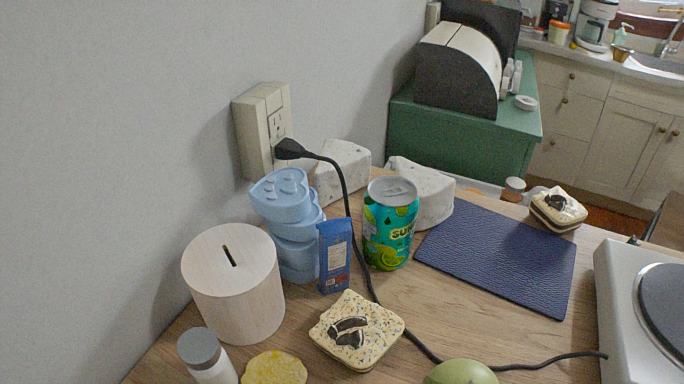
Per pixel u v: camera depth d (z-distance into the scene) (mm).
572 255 467
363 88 808
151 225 343
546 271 448
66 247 250
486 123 923
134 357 347
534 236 504
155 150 325
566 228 489
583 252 476
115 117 272
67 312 257
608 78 1477
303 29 510
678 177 1528
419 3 1081
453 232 517
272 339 386
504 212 557
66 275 253
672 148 1474
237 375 343
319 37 560
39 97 201
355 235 521
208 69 361
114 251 302
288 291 442
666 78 1309
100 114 257
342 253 392
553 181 2000
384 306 423
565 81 1605
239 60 403
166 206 357
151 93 302
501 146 948
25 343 222
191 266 344
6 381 215
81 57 224
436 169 1085
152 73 296
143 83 290
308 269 436
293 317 411
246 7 384
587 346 351
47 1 186
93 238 276
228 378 314
